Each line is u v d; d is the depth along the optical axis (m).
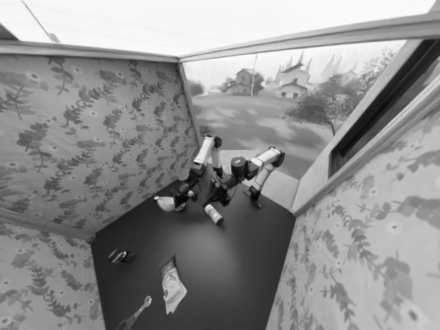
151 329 0.379
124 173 0.611
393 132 0.261
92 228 0.597
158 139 0.682
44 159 0.385
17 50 0.268
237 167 0.353
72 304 0.355
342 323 0.179
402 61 0.624
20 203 0.381
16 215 0.374
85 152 0.460
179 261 0.524
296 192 1.671
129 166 0.617
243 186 0.881
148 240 0.592
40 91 0.328
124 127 0.528
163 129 0.681
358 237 0.231
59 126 0.382
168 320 0.394
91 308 0.388
